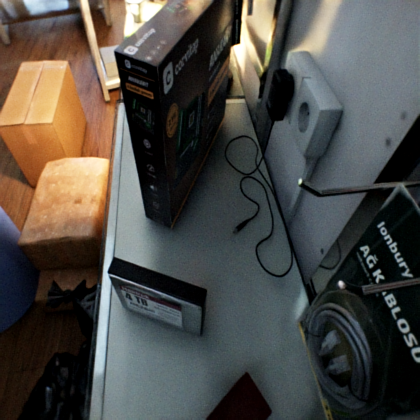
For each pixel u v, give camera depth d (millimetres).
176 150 423
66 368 1004
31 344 1305
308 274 534
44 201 1291
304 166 501
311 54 470
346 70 381
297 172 552
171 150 403
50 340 1321
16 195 1758
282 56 587
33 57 2631
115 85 2284
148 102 335
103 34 2984
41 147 1608
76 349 1309
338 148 411
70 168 1390
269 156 706
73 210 1253
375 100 331
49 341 1319
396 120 302
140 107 346
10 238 1225
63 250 1226
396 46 296
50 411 935
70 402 925
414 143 252
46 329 1346
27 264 1346
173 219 506
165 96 336
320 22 436
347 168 393
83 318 1108
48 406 945
